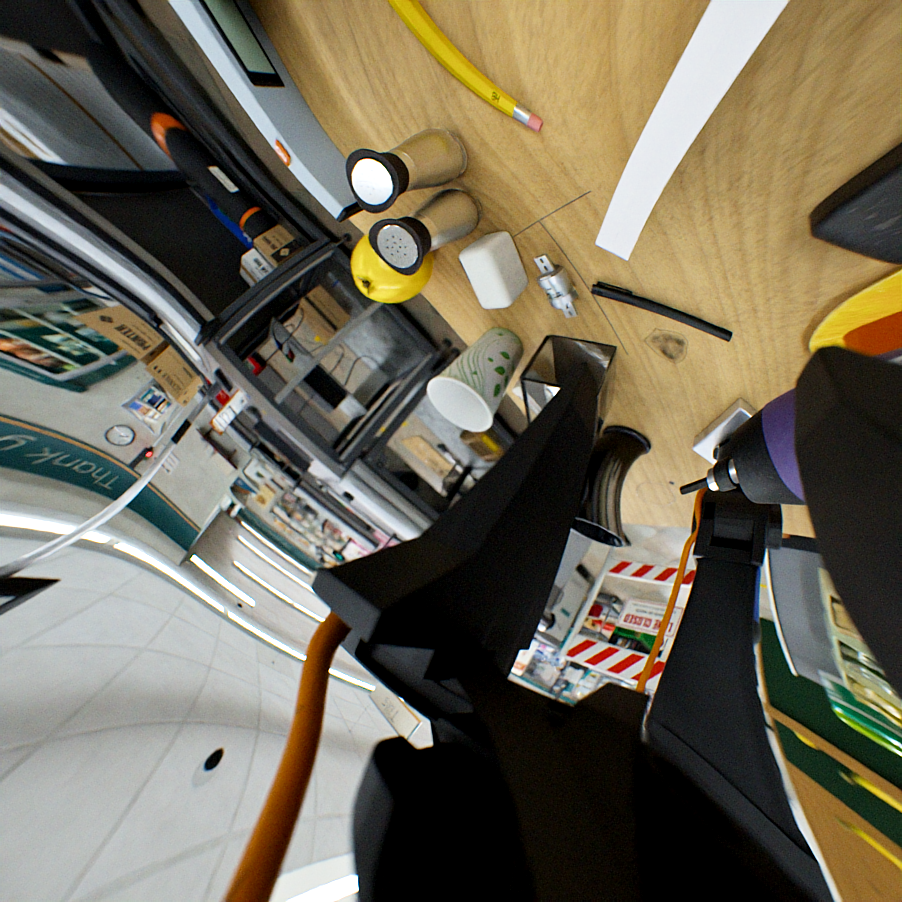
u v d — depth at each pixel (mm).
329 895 1428
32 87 1170
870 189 124
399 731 2544
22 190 740
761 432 96
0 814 1474
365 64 193
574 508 86
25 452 2945
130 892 1437
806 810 1688
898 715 569
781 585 511
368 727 3222
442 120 193
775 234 154
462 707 55
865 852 1616
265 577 7181
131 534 3304
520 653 3806
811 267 157
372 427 1367
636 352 295
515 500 66
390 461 1891
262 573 7300
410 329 1494
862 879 1602
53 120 1179
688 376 274
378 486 1332
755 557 174
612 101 148
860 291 157
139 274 809
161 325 1253
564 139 169
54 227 753
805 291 165
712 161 146
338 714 3129
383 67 189
